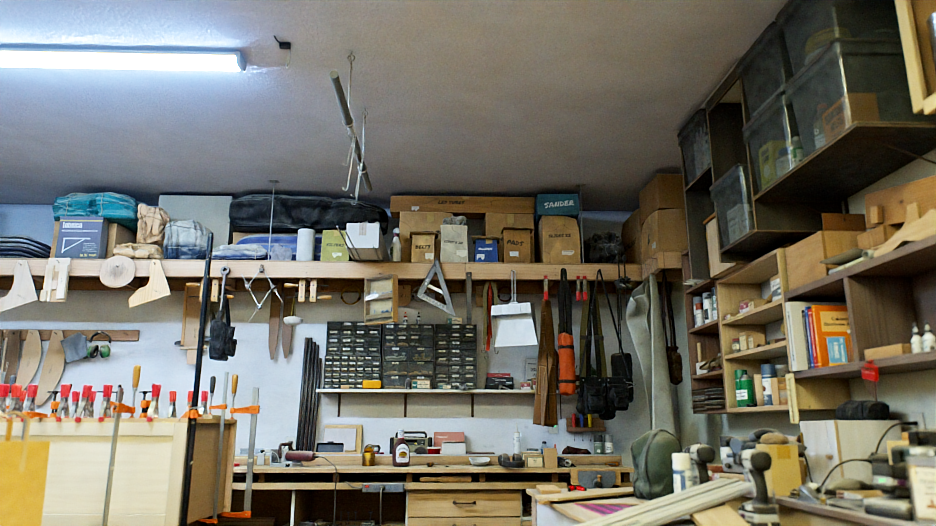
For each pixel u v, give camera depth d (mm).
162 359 5037
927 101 2061
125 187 4900
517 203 4938
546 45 3064
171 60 3092
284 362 5061
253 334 5102
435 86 3435
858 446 2526
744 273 3505
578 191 4969
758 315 3395
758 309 3270
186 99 3576
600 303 5246
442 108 3673
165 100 3588
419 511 4242
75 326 5073
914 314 2521
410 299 5149
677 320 5106
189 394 3597
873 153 2478
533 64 3225
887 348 2339
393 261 4651
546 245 4725
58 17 2859
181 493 2939
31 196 5096
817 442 2667
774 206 2995
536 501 3152
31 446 2072
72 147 4196
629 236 5082
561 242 4735
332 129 3935
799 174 2686
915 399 2529
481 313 5197
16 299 4477
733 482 2367
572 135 4012
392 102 3606
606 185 4844
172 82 3399
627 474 4316
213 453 3356
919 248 2161
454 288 5196
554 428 5003
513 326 4559
